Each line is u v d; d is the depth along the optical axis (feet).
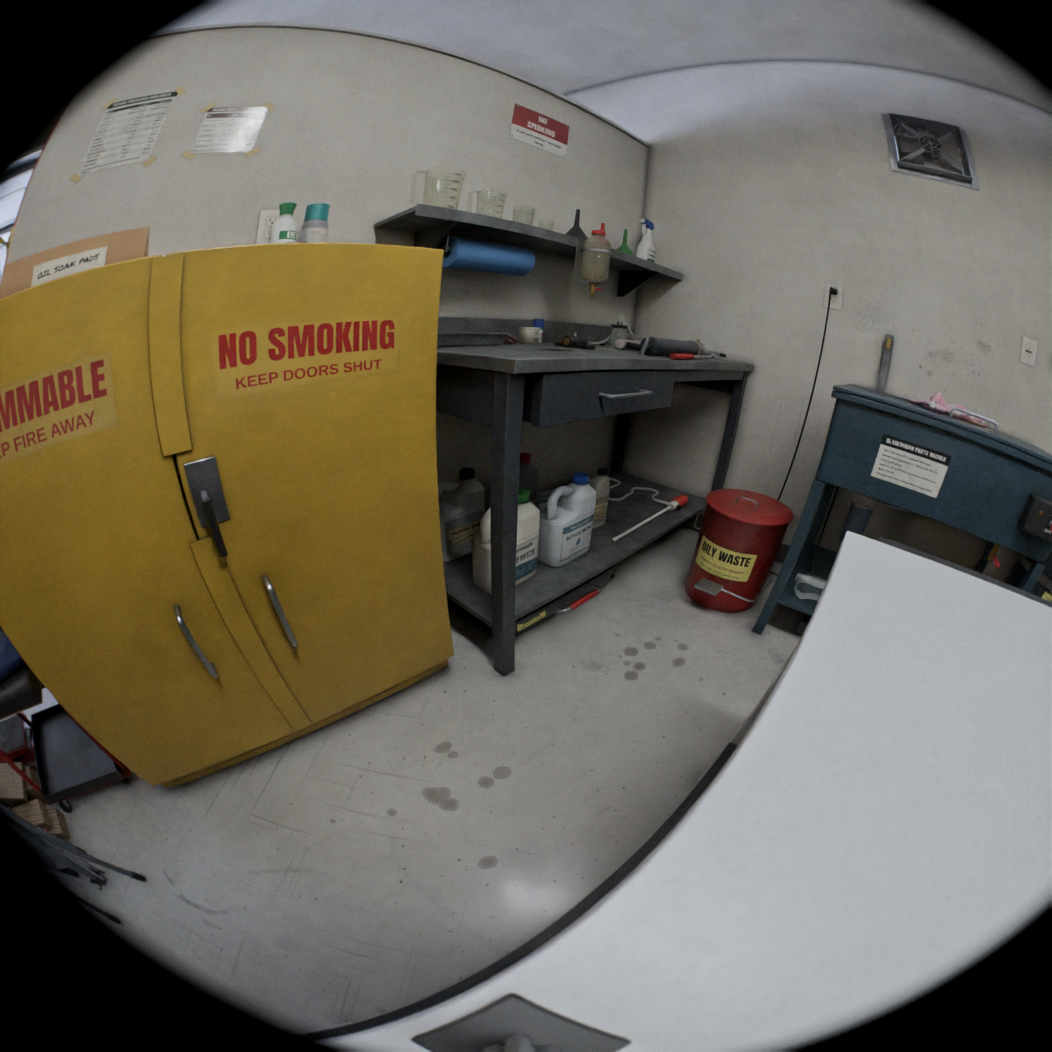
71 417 0.877
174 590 1.492
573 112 3.479
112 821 0.862
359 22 1.627
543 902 1.527
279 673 2.108
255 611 1.904
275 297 1.449
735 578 4.418
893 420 2.832
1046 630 0.849
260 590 1.904
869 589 1.210
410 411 2.281
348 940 0.929
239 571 1.780
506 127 3.090
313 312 1.626
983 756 0.482
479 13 1.990
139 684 1.328
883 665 0.858
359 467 2.168
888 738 0.628
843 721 0.702
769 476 5.580
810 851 0.409
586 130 3.779
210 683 1.721
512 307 4.432
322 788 2.124
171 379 1.222
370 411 2.092
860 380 4.342
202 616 1.644
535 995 0.174
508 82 2.678
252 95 1.211
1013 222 1.963
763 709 0.806
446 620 3.135
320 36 1.039
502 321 4.359
